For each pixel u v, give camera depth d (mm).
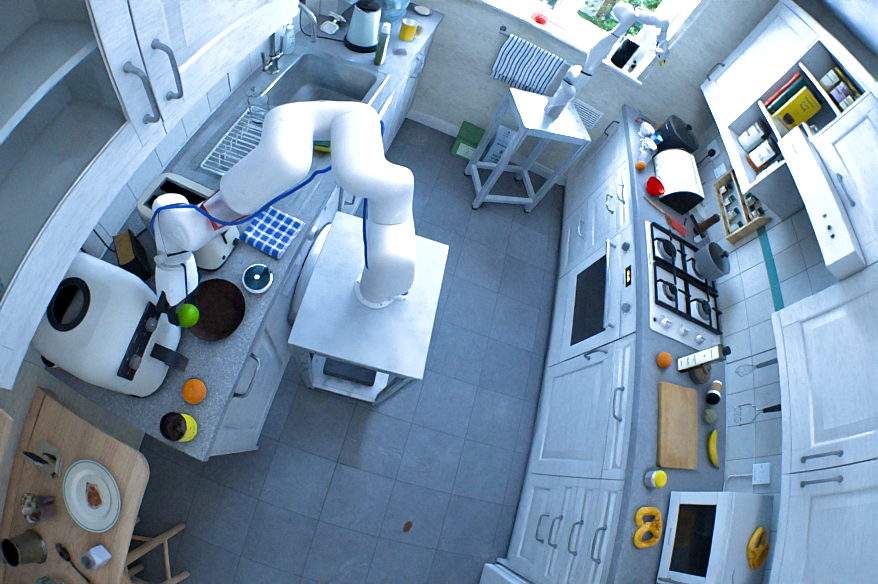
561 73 2077
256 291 968
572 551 1161
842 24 891
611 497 1149
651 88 1951
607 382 1462
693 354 1265
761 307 1334
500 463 1876
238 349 908
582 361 1710
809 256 1131
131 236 818
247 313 953
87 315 550
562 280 2245
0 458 326
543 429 1798
